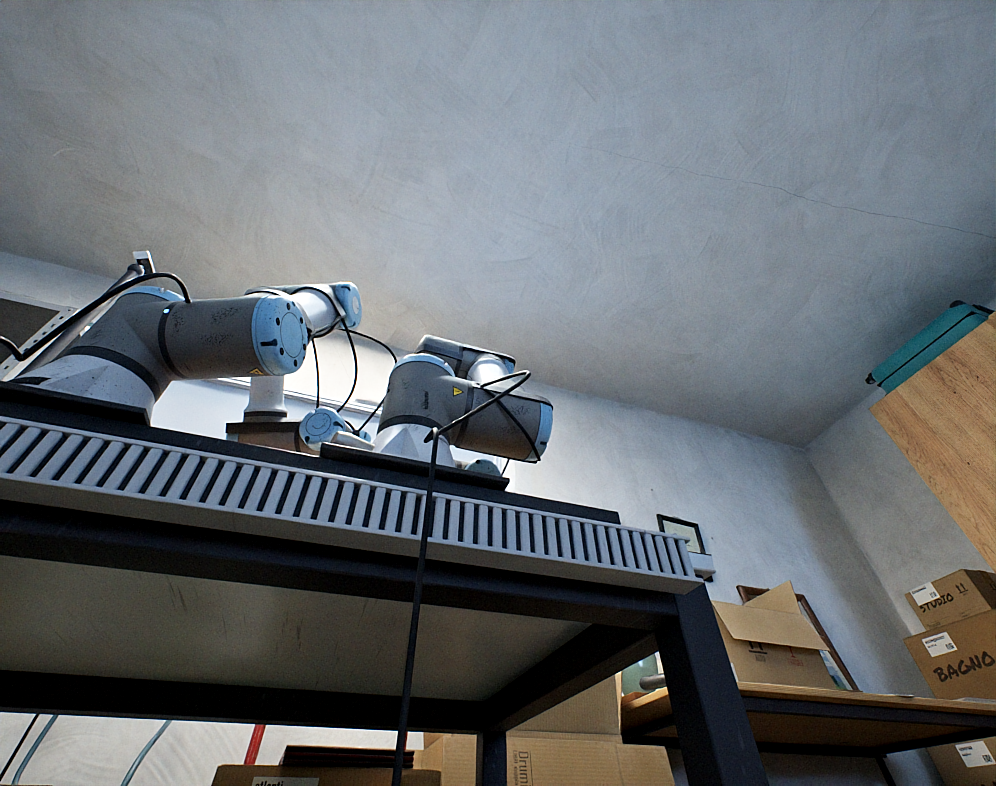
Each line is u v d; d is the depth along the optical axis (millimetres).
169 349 484
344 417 1256
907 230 2125
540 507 466
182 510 320
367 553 375
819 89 1721
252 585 480
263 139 1817
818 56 1649
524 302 2381
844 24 1583
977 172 1943
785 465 3053
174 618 544
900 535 2558
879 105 1761
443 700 842
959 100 1749
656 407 2948
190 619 547
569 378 2760
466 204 2000
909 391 2138
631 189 1976
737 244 2168
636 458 2617
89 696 694
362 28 1572
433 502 385
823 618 2280
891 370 2300
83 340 463
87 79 1673
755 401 2925
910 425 2101
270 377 720
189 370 500
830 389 2854
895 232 2133
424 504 378
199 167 1884
